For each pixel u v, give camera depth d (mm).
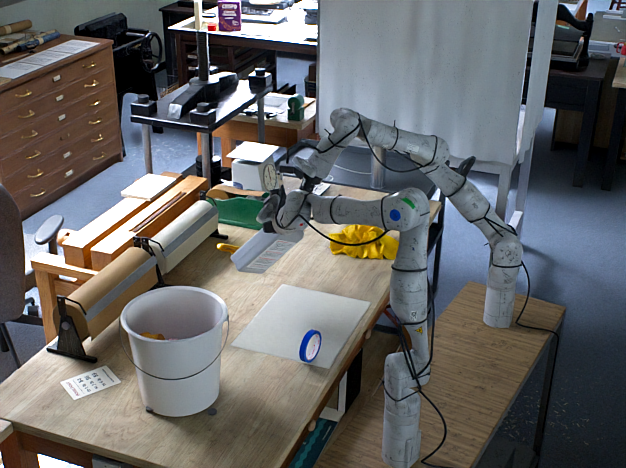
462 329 2870
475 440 2375
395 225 2025
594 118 6168
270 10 6542
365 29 4111
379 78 4171
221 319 2255
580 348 4163
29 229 5236
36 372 2479
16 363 3782
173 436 2238
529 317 2940
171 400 2277
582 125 5694
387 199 2025
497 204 4266
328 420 3319
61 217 3833
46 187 5445
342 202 2119
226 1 6214
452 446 2352
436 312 4441
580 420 3681
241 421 2294
